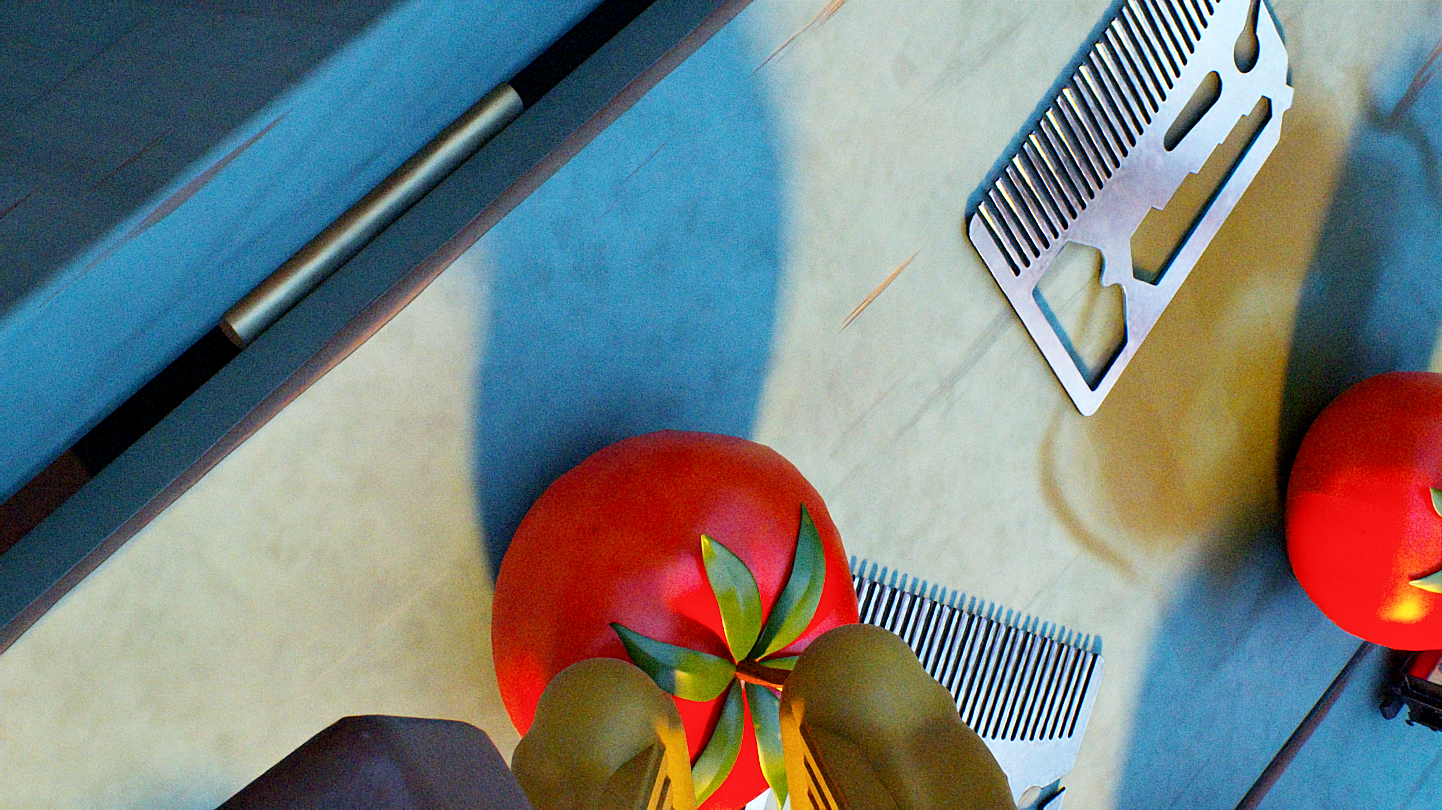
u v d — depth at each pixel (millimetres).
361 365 289
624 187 312
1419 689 469
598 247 311
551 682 264
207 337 393
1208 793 443
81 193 305
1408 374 423
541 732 262
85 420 289
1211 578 428
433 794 121
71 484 1037
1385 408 413
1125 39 376
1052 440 388
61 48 371
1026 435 383
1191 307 406
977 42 355
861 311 349
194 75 325
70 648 269
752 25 322
